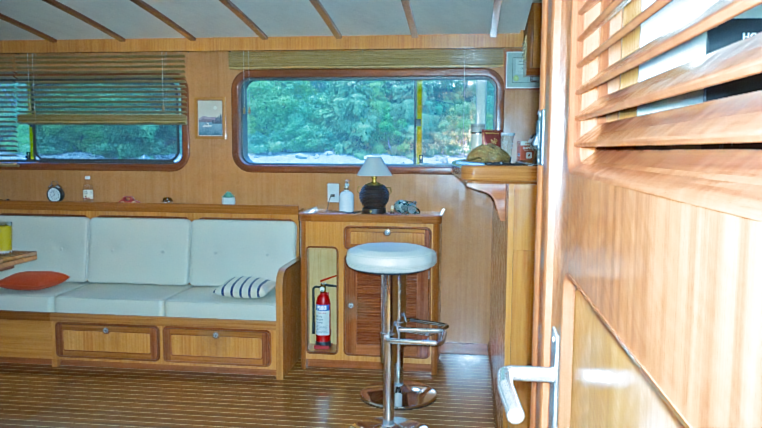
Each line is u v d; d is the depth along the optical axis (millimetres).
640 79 850
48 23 3895
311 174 4209
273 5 3484
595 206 541
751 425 239
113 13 3679
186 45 4126
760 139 248
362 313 3817
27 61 4304
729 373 260
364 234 3770
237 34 4029
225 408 3291
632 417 454
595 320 591
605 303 495
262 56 4113
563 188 727
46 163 4406
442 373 3828
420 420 3162
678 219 327
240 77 4189
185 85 4237
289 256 4050
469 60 3972
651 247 374
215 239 4103
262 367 3725
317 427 3074
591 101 689
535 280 930
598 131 620
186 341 3759
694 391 299
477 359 4089
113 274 4174
